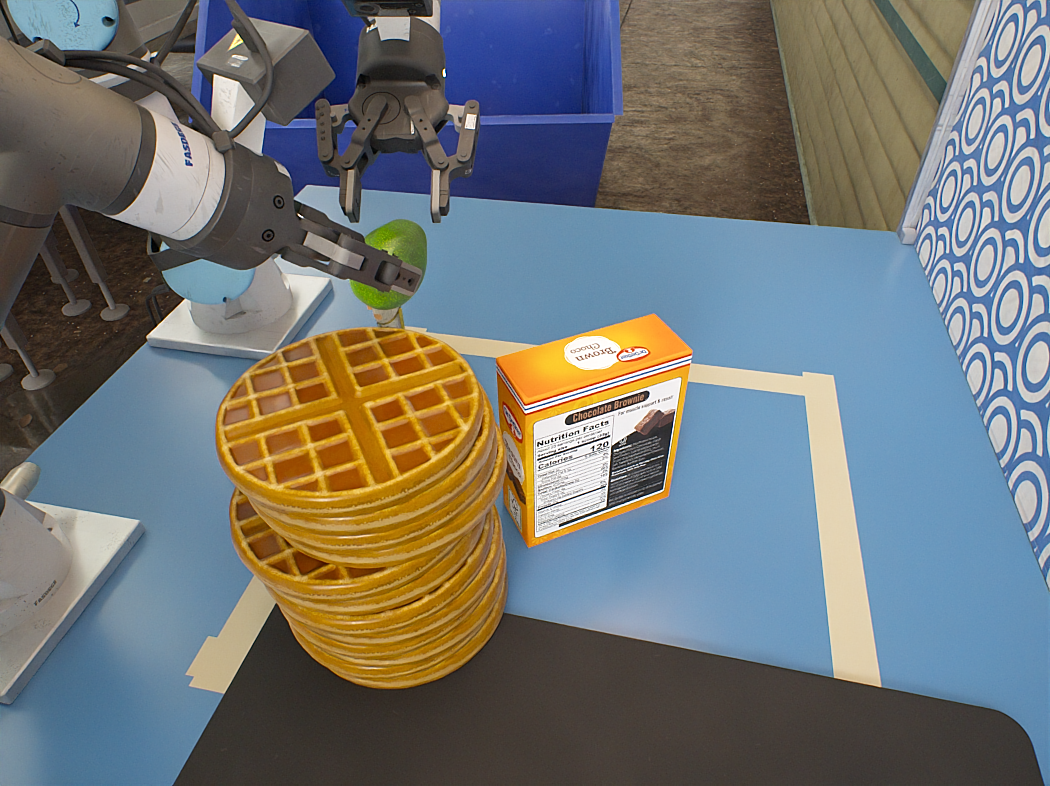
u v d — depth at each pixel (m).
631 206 2.777
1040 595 0.616
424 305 0.974
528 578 0.639
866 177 1.974
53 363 2.086
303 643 0.554
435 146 0.590
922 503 0.696
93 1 0.571
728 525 0.680
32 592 0.595
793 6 3.916
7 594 0.586
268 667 0.575
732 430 0.778
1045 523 0.639
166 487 0.730
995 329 0.781
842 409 0.800
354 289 0.548
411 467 0.435
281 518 0.441
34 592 0.597
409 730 0.535
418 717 0.542
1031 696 0.550
